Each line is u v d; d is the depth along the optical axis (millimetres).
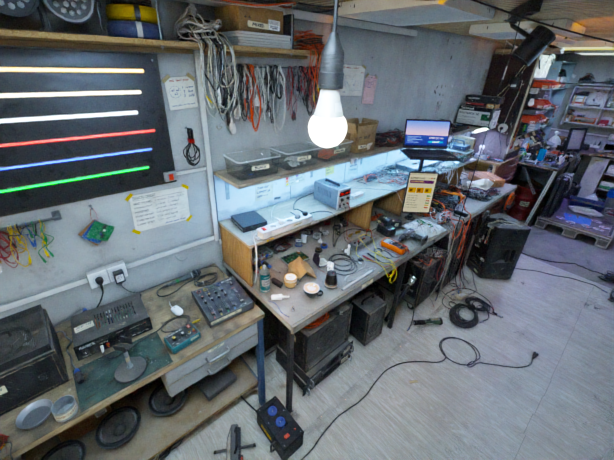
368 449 1788
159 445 1598
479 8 1528
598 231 3995
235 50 1408
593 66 5074
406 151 2396
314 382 2047
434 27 2557
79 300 1573
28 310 1321
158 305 1680
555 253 3792
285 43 1503
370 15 1691
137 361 1344
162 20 1375
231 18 1359
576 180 5626
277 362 2290
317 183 2230
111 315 1493
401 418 1952
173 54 1452
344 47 2123
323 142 560
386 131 2805
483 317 2772
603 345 2528
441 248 2780
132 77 1366
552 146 5198
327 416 1949
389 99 2664
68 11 1000
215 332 1525
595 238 3965
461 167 3359
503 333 2610
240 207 2021
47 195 1318
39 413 1147
